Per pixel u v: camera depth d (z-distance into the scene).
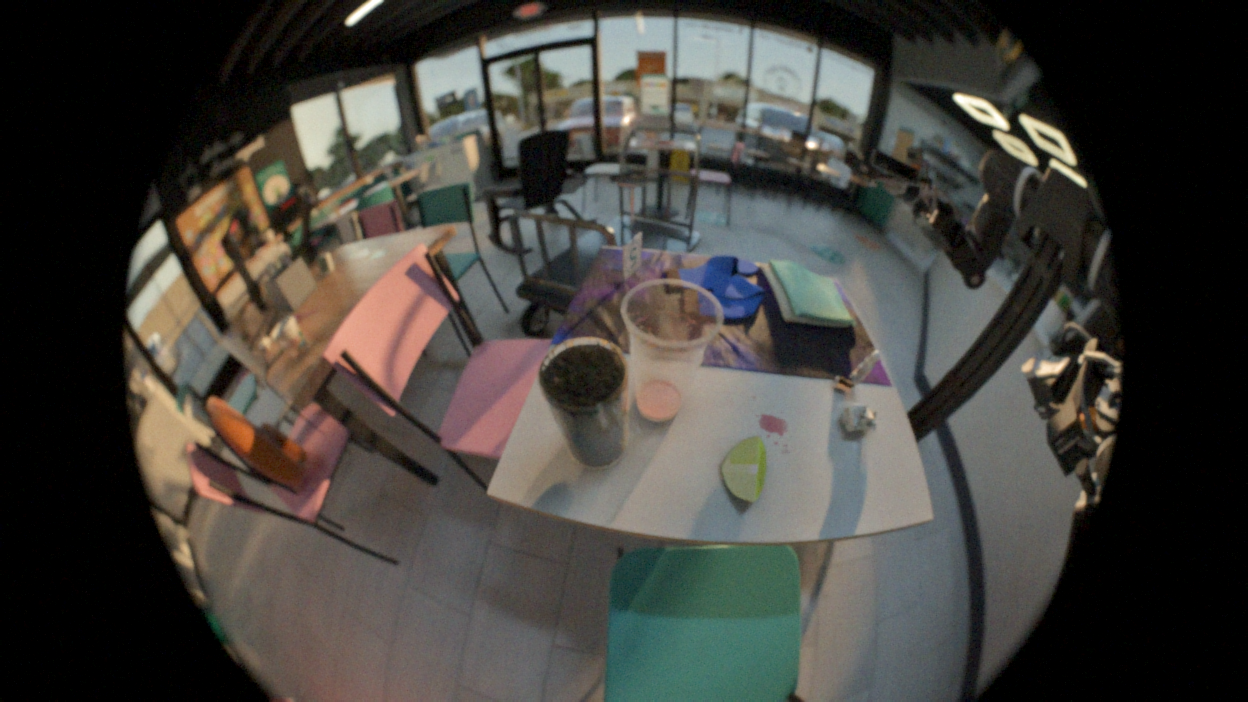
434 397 1.227
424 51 2.295
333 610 0.413
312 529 0.635
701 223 2.587
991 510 0.406
